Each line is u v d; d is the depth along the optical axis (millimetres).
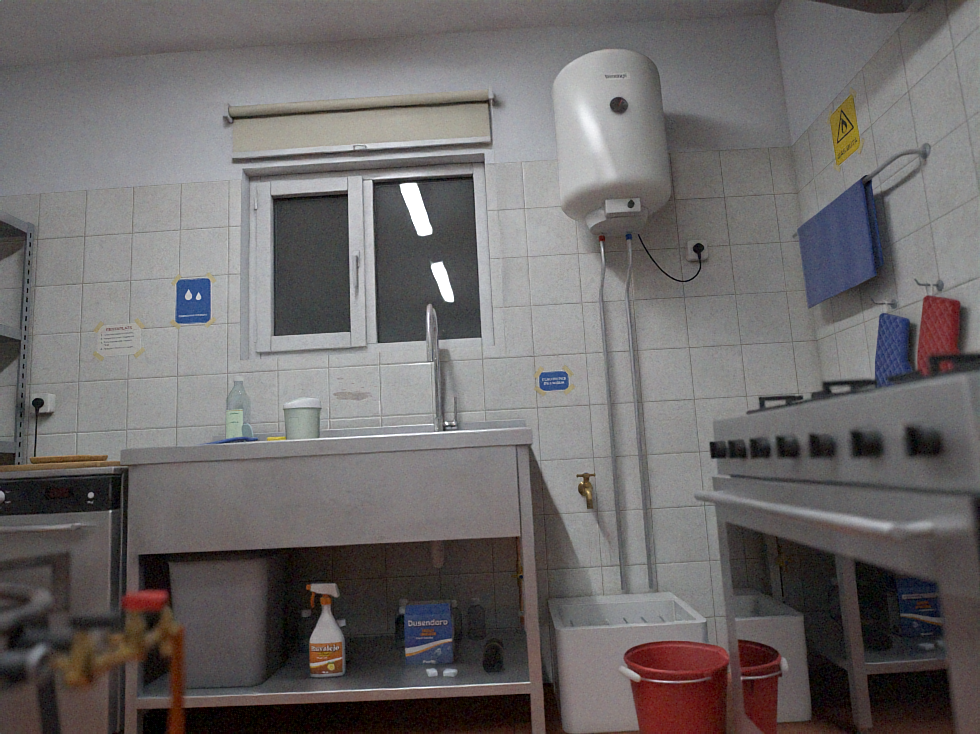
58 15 2497
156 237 2644
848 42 2176
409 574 2431
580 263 2585
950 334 1694
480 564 2430
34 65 2777
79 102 2746
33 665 602
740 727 1460
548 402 2510
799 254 2570
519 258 2594
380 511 1859
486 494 1859
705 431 2480
